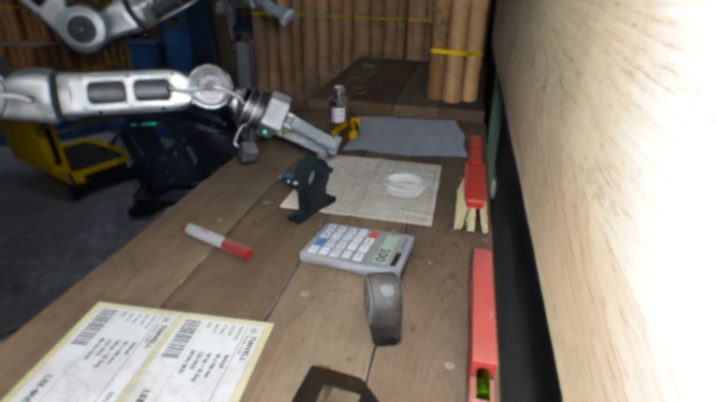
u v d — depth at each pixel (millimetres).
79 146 2918
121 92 681
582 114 214
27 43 3299
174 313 564
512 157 1231
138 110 689
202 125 2305
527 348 749
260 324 550
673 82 125
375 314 507
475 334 468
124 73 674
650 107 138
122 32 980
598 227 174
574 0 257
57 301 580
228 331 538
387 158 1027
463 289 617
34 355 500
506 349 960
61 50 3388
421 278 637
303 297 597
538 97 342
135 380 473
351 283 625
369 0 2109
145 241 708
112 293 596
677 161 117
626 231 146
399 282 527
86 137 3467
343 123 1180
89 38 959
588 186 192
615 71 174
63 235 2233
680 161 116
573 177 218
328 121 1258
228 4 967
